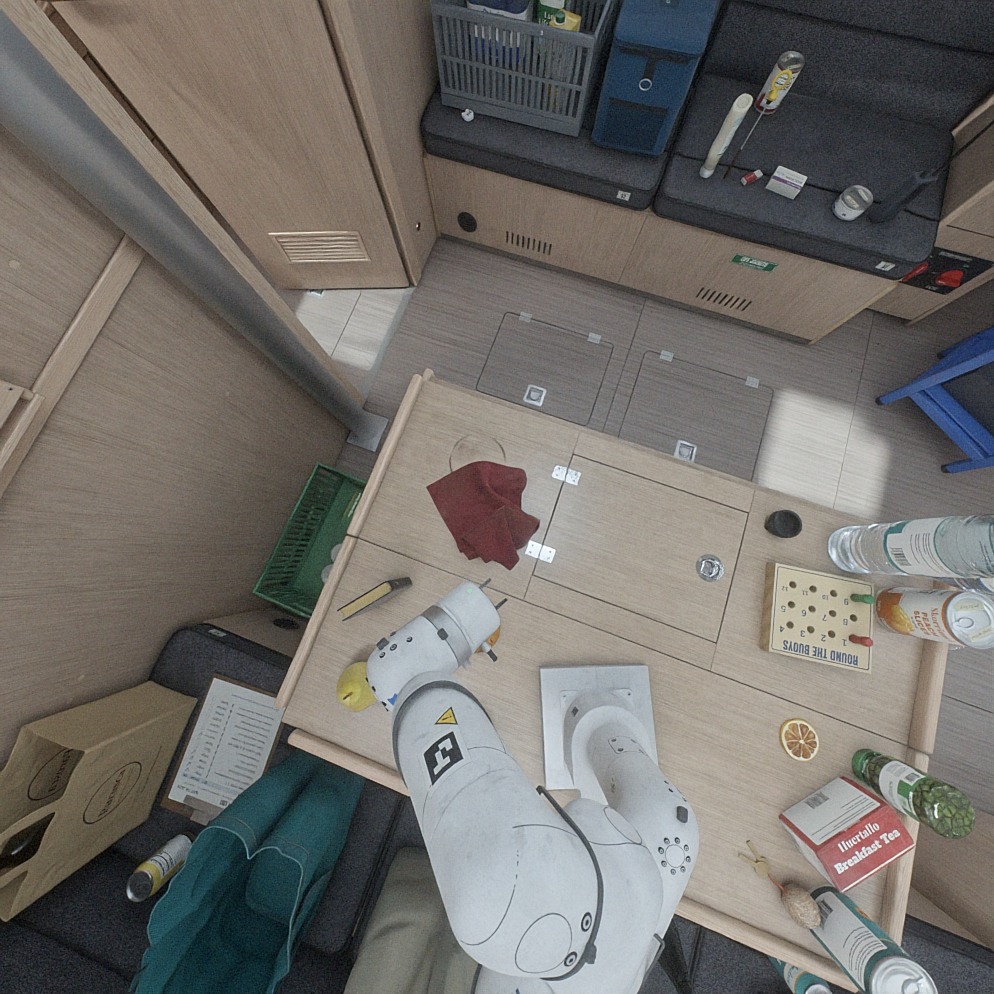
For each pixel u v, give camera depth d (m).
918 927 0.846
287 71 0.910
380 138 1.090
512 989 0.228
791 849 0.613
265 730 0.908
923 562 0.541
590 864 0.215
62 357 0.578
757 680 0.659
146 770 0.847
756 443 1.471
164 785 0.898
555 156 1.203
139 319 0.668
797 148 1.163
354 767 0.638
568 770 0.623
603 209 1.302
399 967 0.614
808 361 1.526
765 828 0.619
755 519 0.710
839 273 1.228
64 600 0.707
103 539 0.738
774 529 0.679
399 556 0.717
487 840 0.205
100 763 0.726
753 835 0.618
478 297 1.624
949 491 1.415
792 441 1.468
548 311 1.602
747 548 0.700
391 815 0.881
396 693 0.373
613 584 0.696
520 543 0.706
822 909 0.572
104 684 0.848
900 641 0.664
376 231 1.354
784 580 0.665
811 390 1.504
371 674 0.385
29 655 0.682
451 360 1.574
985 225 1.152
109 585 0.781
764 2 1.095
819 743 0.639
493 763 0.251
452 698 0.310
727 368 1.531
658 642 0.675
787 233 1.160
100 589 0.766
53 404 0.586
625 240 1.383
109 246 0.593
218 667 0.941
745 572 0.693
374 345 1.597
